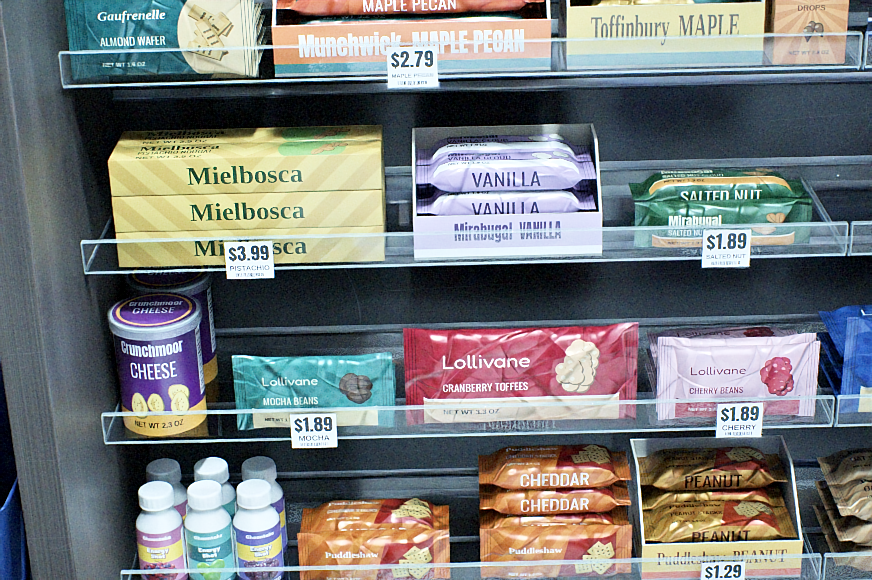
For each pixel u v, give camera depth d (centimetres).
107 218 141.5
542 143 133.4
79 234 130.5
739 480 146.3
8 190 113.8
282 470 158.9
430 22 124.0
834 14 123.7
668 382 136.8
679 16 123.9
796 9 123.5
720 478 146.2
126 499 146.7
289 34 124.2
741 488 146.8
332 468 158.8
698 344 136.5
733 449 148.8
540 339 134.4
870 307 143.6
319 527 144.8
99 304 137.4
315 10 124.1
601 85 145.0
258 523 141.5
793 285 151.5
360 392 136.1
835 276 151.2
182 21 123.6
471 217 130.2
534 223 130.4
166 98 144.6
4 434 153.3
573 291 151.6
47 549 125.3
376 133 132.4
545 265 150.6
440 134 136.3
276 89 145.2
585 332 134.5
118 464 143.6
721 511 144.0
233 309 152.2
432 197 132.7
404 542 142.1
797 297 152.0
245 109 144.6
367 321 152.7
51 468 122.5
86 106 134.1
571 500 143.5
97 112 138.4
